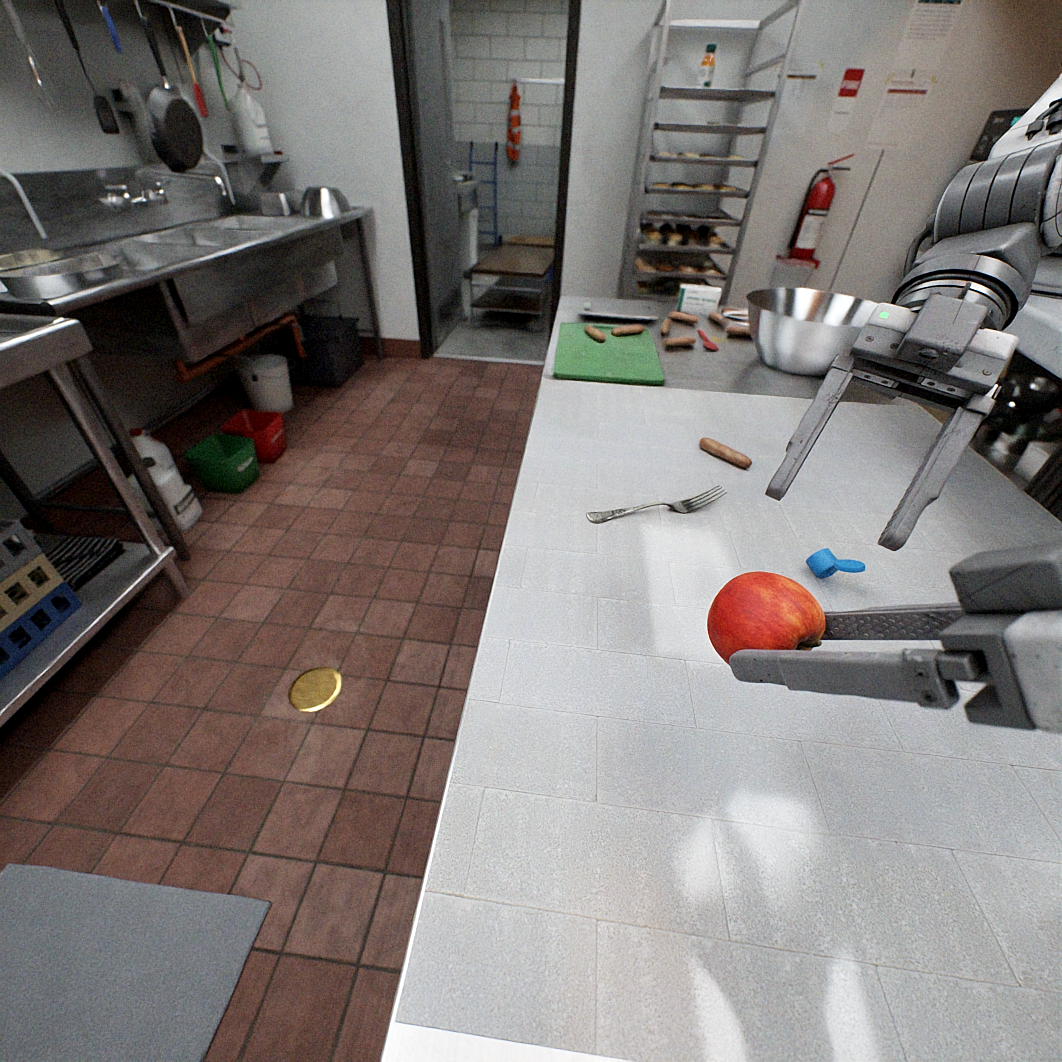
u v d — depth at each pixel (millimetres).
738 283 3053
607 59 2498
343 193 2989
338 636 1589
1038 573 192
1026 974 296
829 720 423
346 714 1379
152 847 1111
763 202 2789
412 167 2891
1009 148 344
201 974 943
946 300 299
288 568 1829
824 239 2865
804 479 730
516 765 383
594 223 2941
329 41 2572
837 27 2343
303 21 2536
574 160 2766
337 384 3088
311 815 1173
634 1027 272
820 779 383
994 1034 275
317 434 2638
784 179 2715
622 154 2726
